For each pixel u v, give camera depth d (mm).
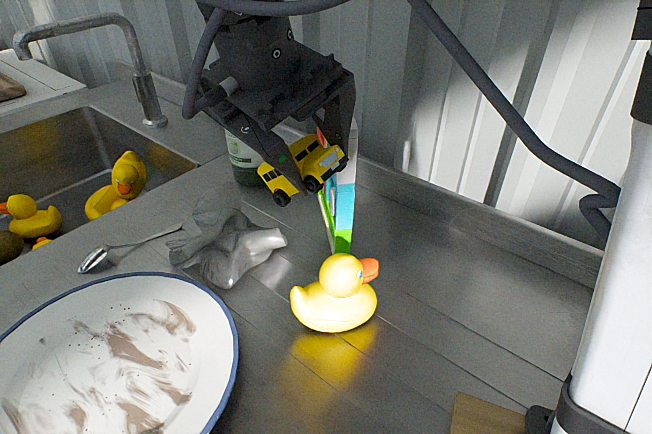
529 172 552
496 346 432
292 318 461
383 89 650
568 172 203
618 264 152
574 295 485
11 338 423
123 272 515
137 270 520
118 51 1145
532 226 504
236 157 625
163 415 375
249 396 392
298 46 334
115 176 781
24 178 871
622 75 445
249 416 377
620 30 430
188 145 764
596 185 194
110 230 579
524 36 489
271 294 488
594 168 510
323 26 665
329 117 360
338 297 415
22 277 512
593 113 482
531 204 586
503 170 576
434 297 483
